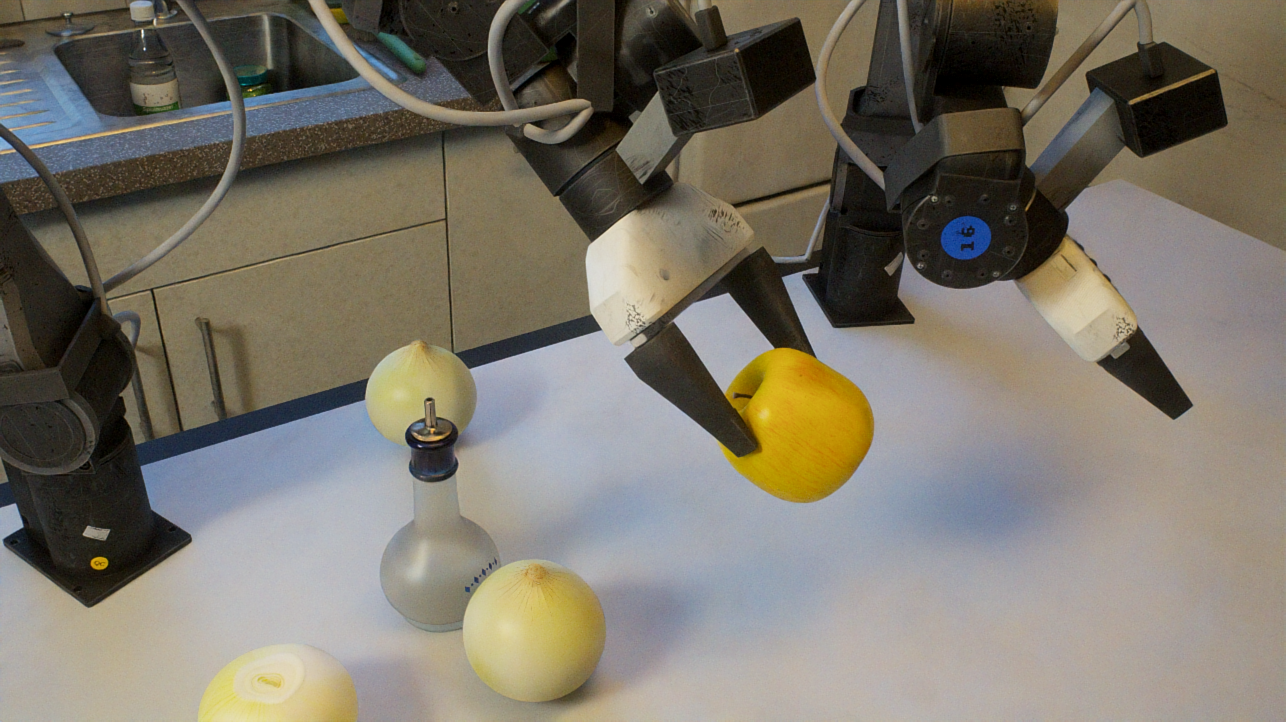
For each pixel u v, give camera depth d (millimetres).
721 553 736
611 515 763
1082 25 1799
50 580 682
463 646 657
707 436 845
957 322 1011
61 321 622
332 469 790
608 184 556
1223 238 1197
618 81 544
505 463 806
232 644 648
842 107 1759
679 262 560
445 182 1524
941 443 852
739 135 1658
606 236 556
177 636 651
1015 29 523
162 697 612
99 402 628
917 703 636
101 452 650
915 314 1020
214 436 820
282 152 1320
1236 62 1607
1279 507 803
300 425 832
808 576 721
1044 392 919
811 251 1073
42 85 1417
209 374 1446
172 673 627
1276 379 955
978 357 961
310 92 1413
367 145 1382
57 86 1400
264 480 776
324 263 1469
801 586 713
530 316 1721
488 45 493
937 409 891
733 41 506
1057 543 759
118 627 654
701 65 485
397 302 1566
